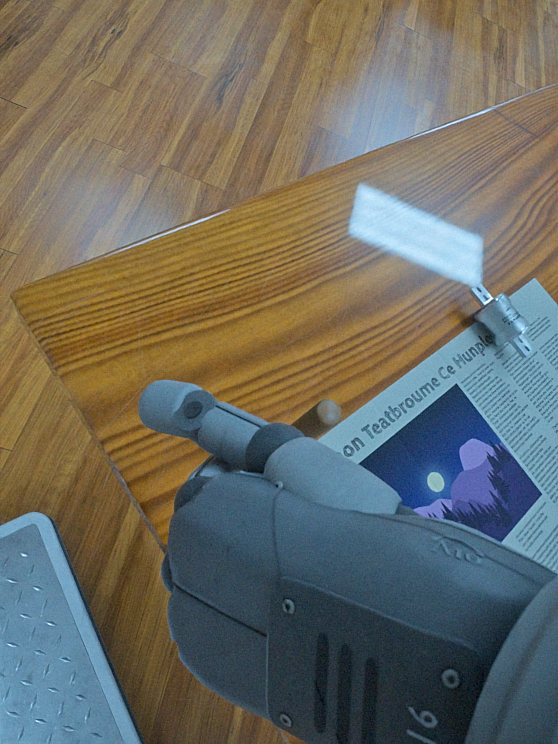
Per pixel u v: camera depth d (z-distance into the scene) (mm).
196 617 106
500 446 335
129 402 271
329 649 84
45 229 1127
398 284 366
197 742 830
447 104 1832
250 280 327
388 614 79
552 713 56
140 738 705
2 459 913
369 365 329
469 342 364
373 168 410
